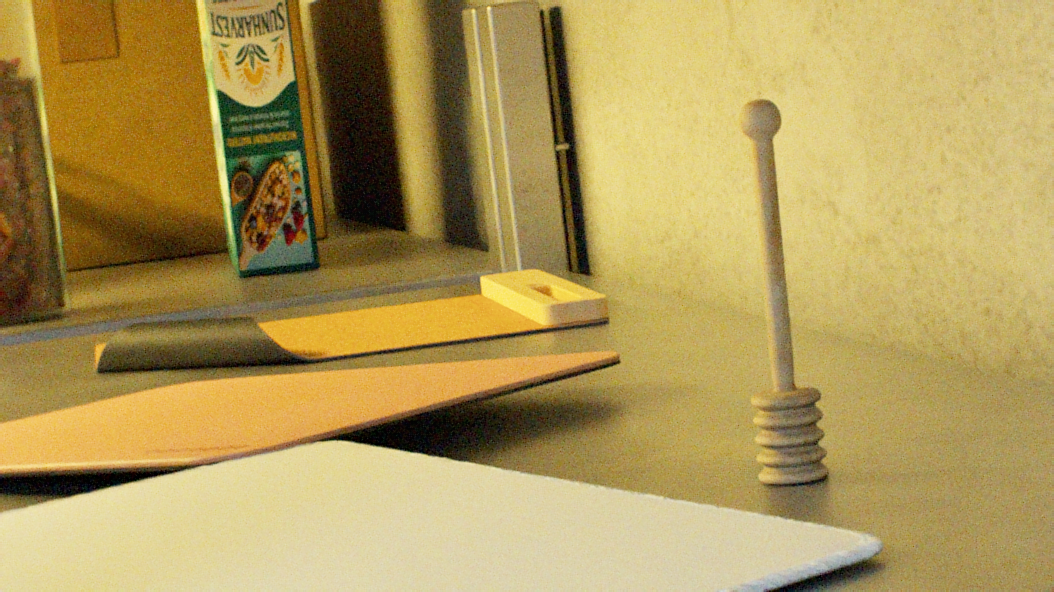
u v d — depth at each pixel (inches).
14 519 29.00
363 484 29.03
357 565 25.16
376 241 75.36
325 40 91.95
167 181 77.66
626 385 38.15
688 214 50.78
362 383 38.44
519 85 58.28
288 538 26.65
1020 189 35.19
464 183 71.54
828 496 27.57
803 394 28.40
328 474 29.80
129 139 77.30
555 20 59.07
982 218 36.59
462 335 46.70
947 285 38.20
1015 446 29.31
